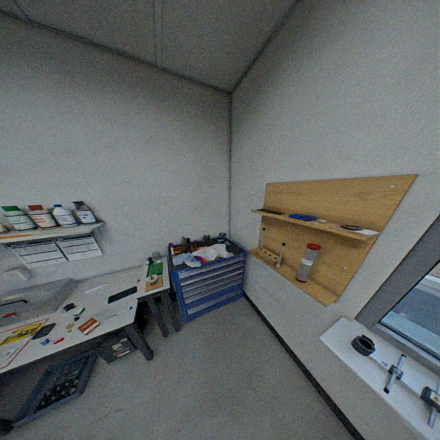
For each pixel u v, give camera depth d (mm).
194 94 856
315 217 562
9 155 638
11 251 775
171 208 1090
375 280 450
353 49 386
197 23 542
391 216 387
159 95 785
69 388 786
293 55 532
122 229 991
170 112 839
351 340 479
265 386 810
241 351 985
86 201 834
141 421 692
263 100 707
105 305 786
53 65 593
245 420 692
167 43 615
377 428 541
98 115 712
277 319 1012
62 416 710
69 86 634
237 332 1116
